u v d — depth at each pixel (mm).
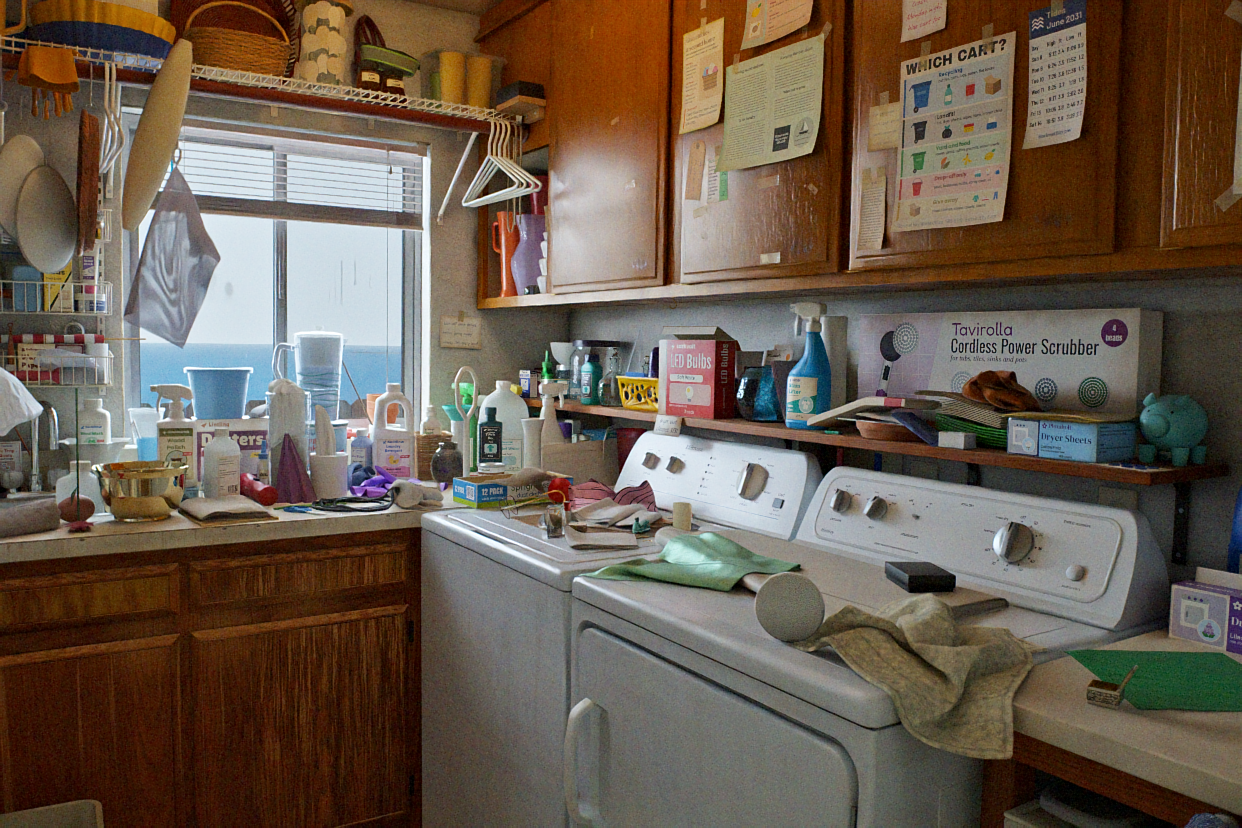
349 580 2181
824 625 1265
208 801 2041
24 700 1841
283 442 2356
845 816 1107
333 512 2206
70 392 2445
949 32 1484
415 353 3018
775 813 1210
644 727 1458
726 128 1943
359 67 2543
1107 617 1362
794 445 2316
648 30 2175
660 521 2090
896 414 1757
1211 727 992
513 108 2654
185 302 2276
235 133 2651
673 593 1526
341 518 2155
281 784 2125
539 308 3143
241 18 2602
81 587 1885
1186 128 1185
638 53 2211
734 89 1921
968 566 1578
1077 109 1304
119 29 2161
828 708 1124
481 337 3060
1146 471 1361
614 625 1528
